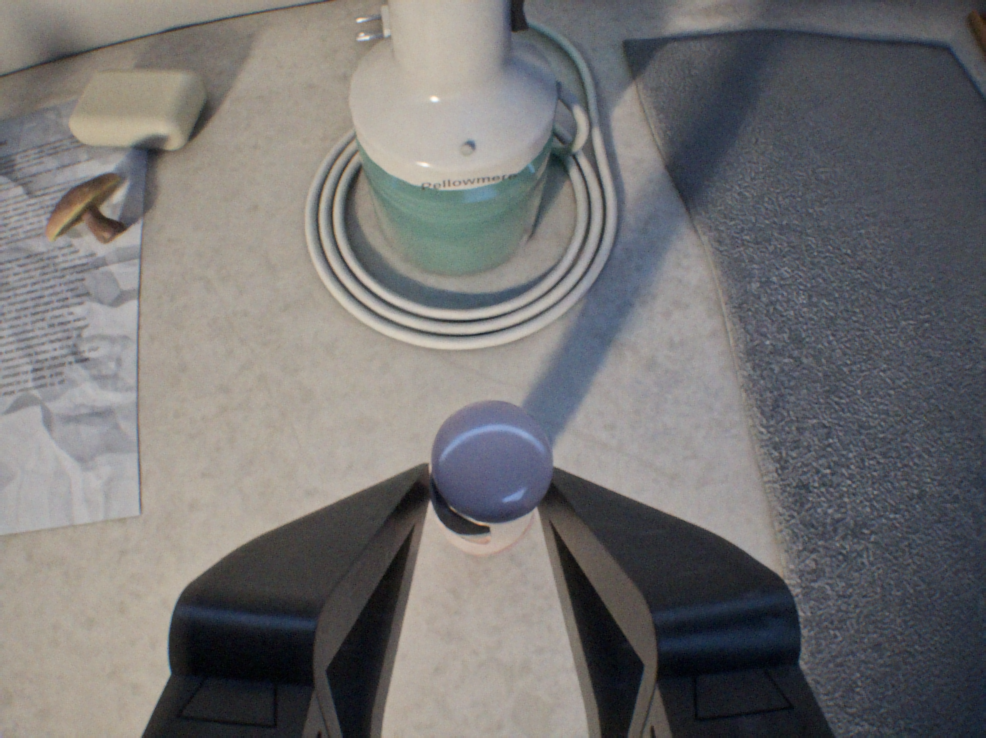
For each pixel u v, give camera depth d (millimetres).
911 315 311
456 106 219
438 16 183
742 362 298
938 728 236
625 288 316
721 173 337
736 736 58
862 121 359
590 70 369
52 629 250
